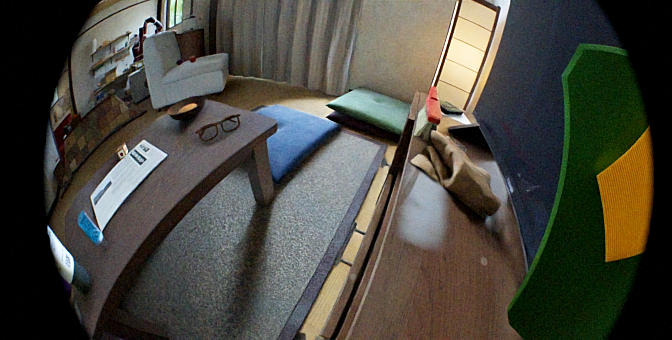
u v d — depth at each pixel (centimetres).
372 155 103.1
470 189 24.1
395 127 109.9
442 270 18.0
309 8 119.9
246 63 171.5
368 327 13.1
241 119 49.2
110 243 13.5
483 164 37.2
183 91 115.3
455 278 17.3
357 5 105.8
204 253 48.6
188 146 37.2
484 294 15.7
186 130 41.9
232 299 41.3
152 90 93.1
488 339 11.4
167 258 41.8
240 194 69.6
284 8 120.9
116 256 13.0
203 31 163.6
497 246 21.0
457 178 25.5
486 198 22.7
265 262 52.8
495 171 36.2
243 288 44.9
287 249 57.7
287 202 71.5
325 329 26.3
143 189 24.9
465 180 24.5
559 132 12.5
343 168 91.3
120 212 18.8
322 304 47.5
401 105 136.7
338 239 63.9
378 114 115.7
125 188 22.3
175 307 31.8
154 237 20.8
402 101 146.3
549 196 13.0
